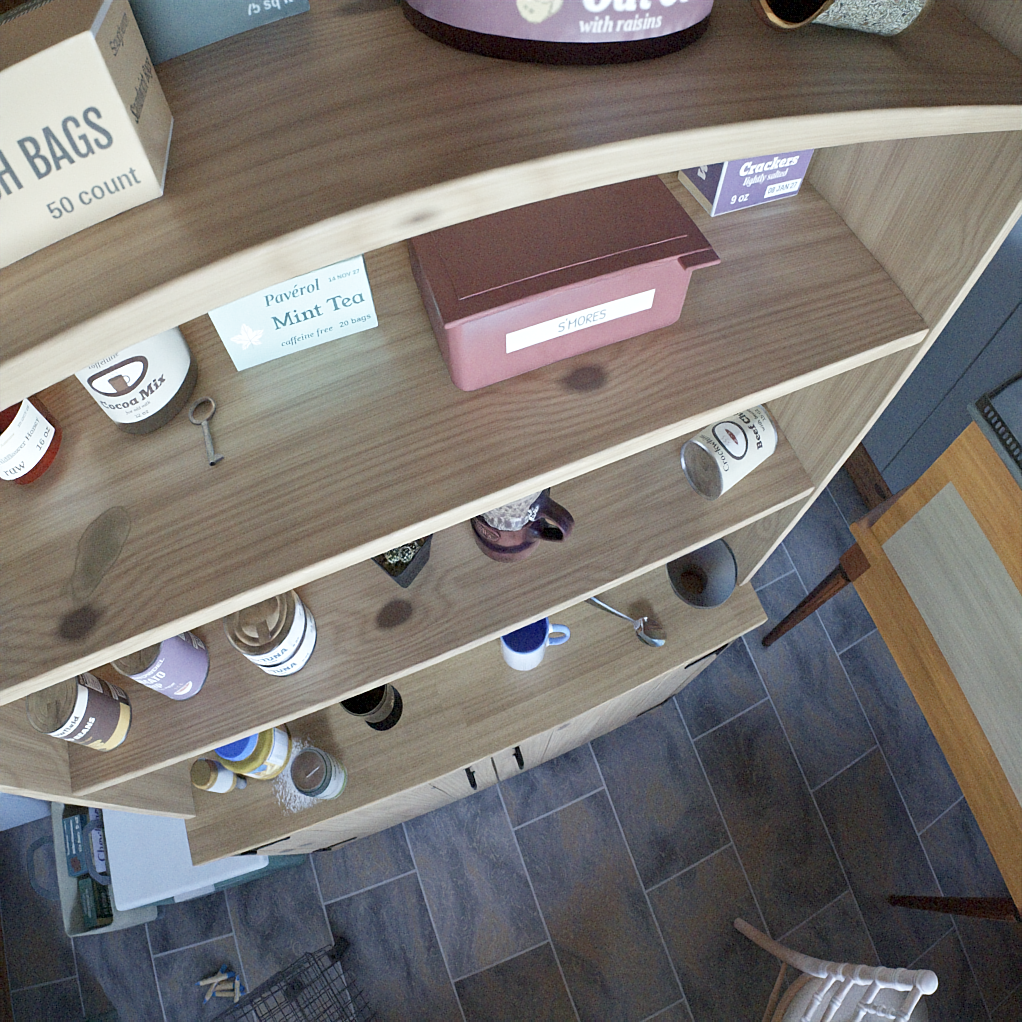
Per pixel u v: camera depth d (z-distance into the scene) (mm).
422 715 951
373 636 669
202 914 1468
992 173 375
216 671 648
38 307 190
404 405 448
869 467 1967
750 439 698
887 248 514
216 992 1365
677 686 1402
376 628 673
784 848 1557
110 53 169
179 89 257
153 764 598
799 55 270
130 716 617
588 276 395
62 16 164
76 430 444
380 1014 1378
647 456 770
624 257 404
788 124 240
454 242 409
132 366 387
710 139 234
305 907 1496
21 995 1301
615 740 1710
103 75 166
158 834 1259
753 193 543
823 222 553
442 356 468
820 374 472
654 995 1399
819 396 692
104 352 197
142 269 195
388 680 657
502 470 424
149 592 383
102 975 1361
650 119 231
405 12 275
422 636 670
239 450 432
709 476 710
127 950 1402
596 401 449
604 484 752
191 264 194
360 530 404
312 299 434
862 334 486
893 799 1597
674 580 994
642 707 1453
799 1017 984
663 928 1478
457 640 668
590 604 1028
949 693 1014
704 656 1111
